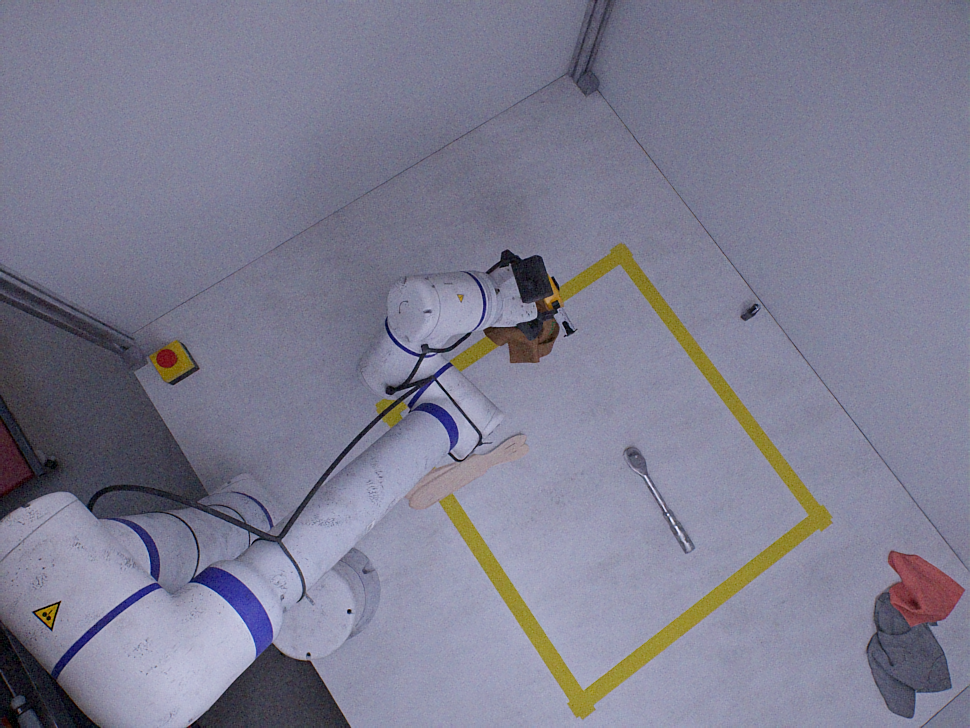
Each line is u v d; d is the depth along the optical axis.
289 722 2.155
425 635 1.499
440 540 1.541
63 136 0.970
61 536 0.695
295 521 0.853
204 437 1.555
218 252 1.508
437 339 1.078
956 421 1.352
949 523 1.556
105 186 1.110
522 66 1.611
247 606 0.745
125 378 2.335
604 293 1.678
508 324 1.207
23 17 0.786
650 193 1.738
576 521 1.566
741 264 1.679
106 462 2.277
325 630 1.224
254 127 1.209
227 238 1.480
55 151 0.984
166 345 1.538
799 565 1.576
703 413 1.633
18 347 2.335
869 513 1.609
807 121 1.243
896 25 0.997
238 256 1.579
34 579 0.669
